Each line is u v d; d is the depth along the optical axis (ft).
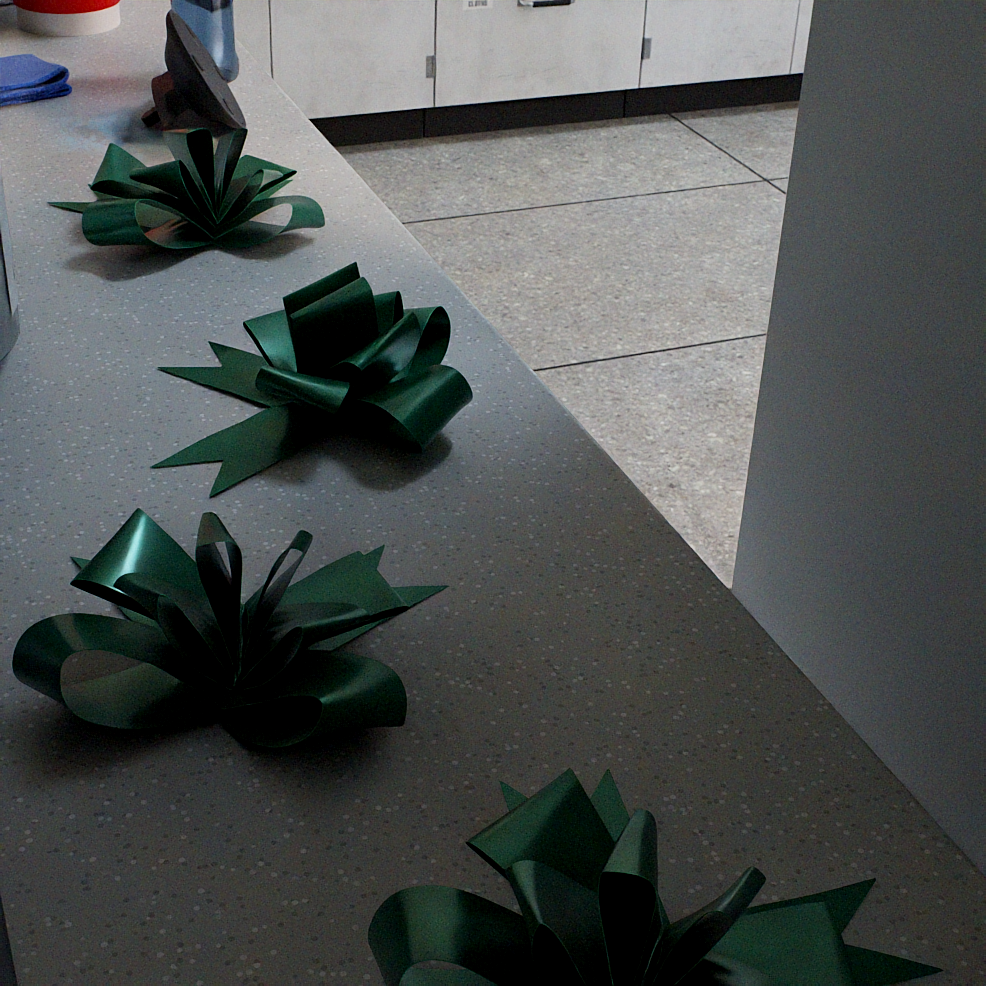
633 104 12.210
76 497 1.845
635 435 8.033
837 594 2.233
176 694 1.524
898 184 1.942
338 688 1.451
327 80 10.958
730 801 1.448
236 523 1.810
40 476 1.881
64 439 1.956
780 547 2.368
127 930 1.292
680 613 1.693
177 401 2.049
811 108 2.100
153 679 1.545
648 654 1.630
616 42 11.651
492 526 1.825
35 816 1.399
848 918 1.328
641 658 1.624
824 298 2.143
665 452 7.898
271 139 2.899
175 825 1.396
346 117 11.376
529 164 11.301
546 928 1.191
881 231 1.992
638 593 1.722
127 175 2.464
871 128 1.977
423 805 1.429
